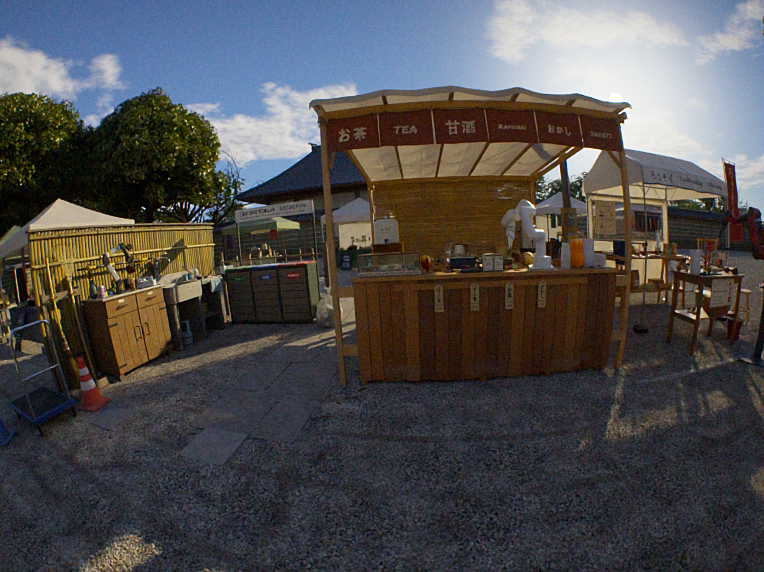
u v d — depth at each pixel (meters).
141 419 1.893
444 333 2.310
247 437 1.795
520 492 1.162
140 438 1.648
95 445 1.484
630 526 0.745
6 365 2.535
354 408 2.131
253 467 1.498
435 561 0.895
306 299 4.395
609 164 3.119
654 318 3.123
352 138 2.113
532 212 2.193
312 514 1.178
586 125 1.808
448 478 1.357
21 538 0.490
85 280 2.550
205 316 4.073
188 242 4.415
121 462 1.365
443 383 2.394
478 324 2.259
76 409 1.878
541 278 2.123
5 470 0.850
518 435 1.603
